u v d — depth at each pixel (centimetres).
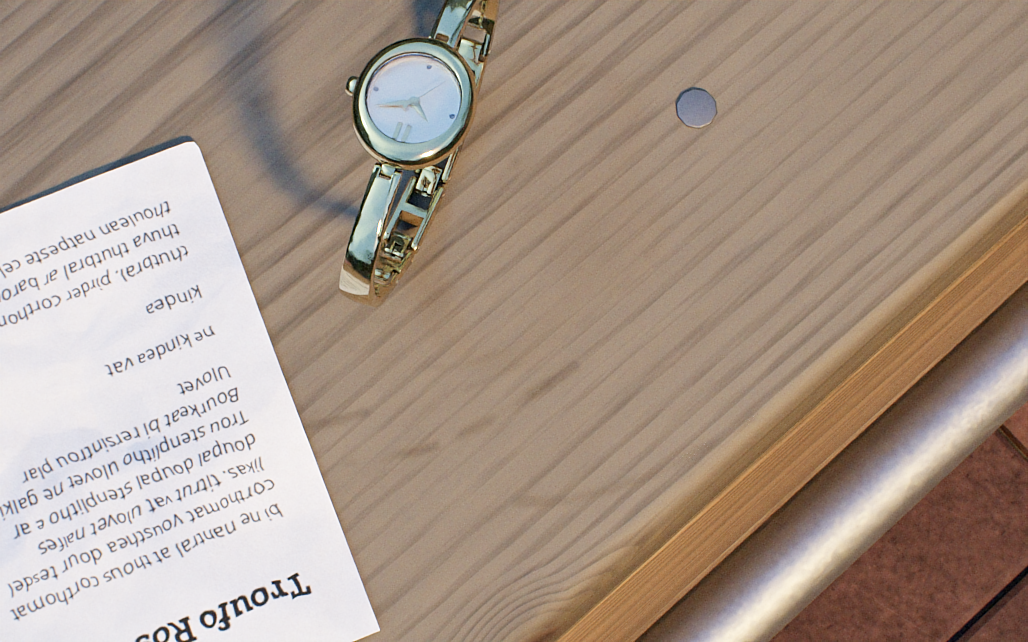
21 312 42.5
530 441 41.8
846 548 54.8
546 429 41.9
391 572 41.3
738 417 41.9
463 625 41.0
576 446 41.8
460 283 42.6
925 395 55.7
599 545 41.3
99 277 42.6
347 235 42.9
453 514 41.5
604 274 42.6
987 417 55.6
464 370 42.2
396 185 38.4
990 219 42.9
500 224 42.9
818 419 65.4
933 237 42.7
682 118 43.3
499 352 42.3
